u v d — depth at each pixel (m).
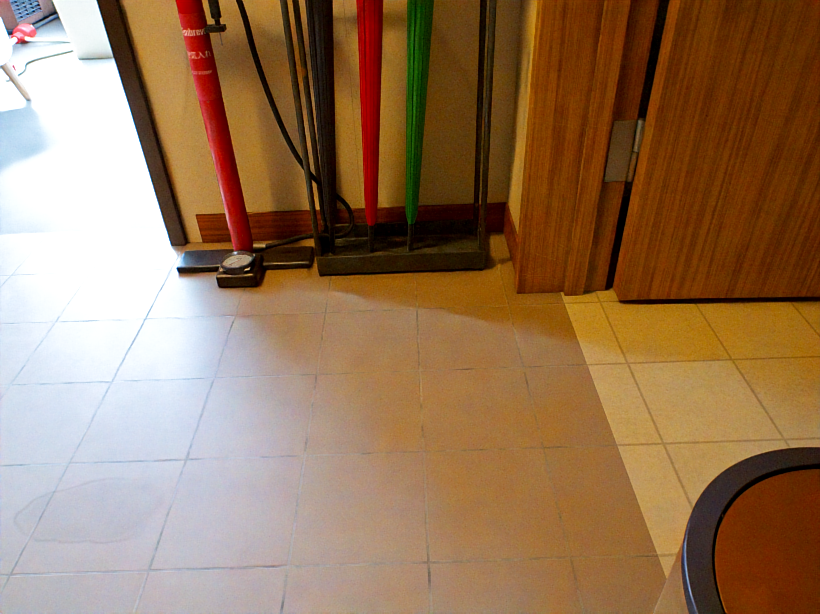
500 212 1.187
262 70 0.961
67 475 0.772
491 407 0.837
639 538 0.673
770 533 0.295
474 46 1.012
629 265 0.960
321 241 1.138
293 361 0.928
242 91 1.051
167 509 0.726
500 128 1.094
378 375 0.896
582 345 0.932
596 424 0.806
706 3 0.738
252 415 0.842
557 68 0.824
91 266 1.167
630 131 0.876
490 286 1.065
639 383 0.863
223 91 1.050
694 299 1.013
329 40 0.894
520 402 0.842
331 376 0.898
